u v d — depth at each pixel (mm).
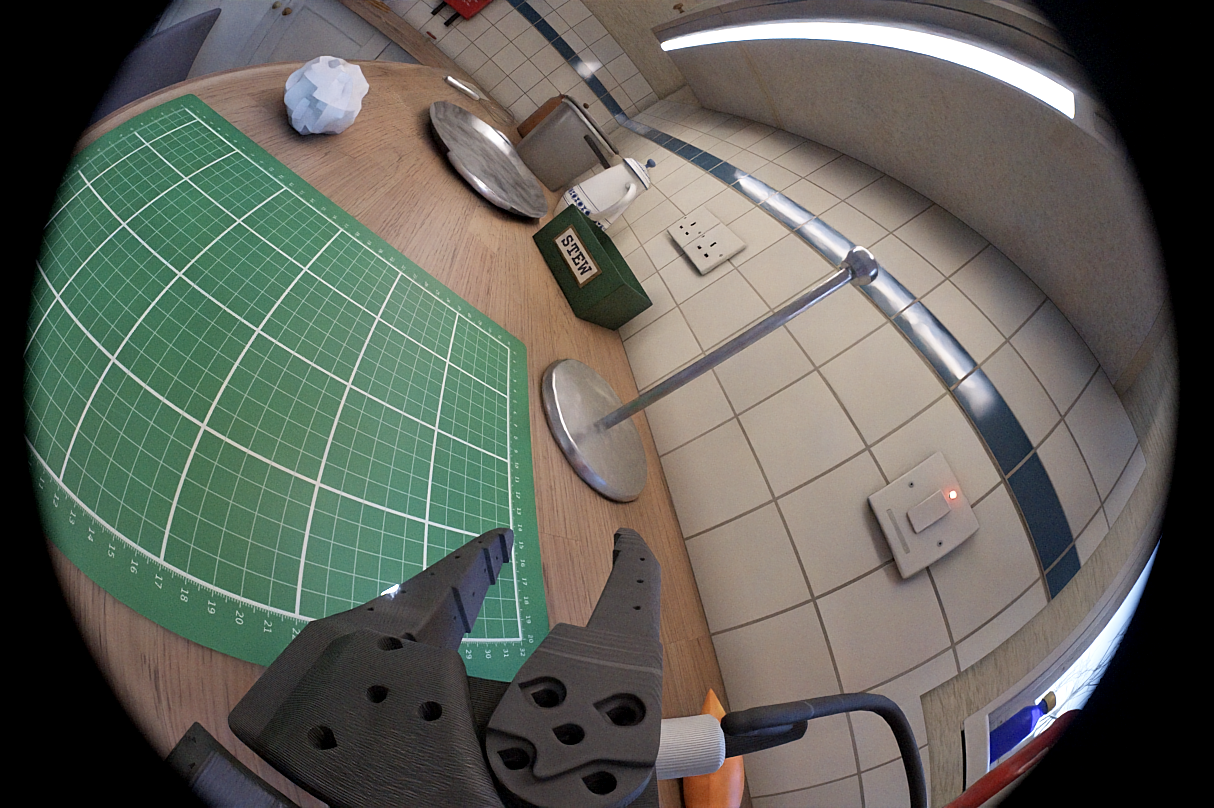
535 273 405
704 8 428
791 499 300
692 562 330
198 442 61
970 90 117
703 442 392
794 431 330
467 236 306
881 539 227
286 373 105
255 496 74
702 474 374
